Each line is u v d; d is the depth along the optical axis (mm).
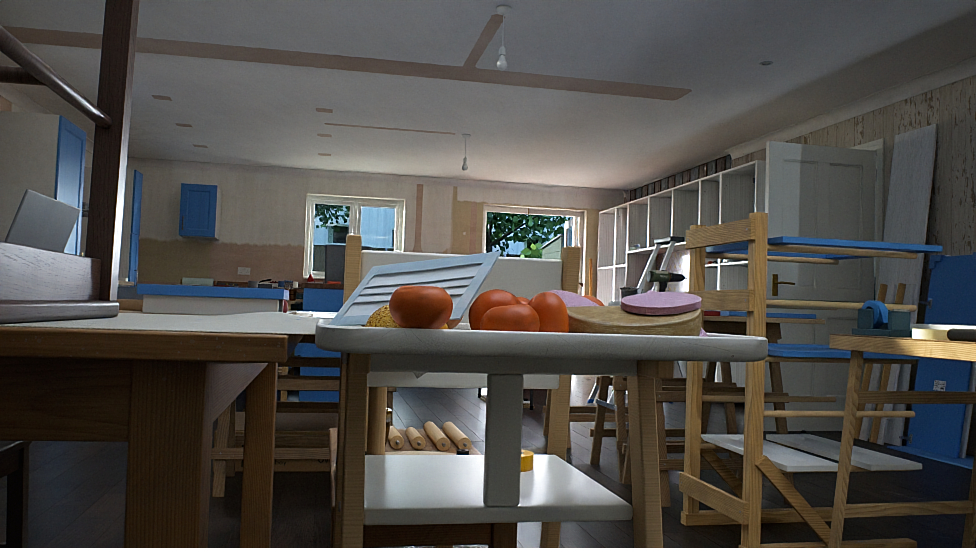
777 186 5336
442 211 9803
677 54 4795
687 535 2736
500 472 864
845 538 2750
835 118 5972
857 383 2209
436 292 638
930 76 4963
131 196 7953
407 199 9720
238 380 1129
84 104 900
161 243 9128
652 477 875
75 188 6028
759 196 6399
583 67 5124
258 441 1885
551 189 10075
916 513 2302
